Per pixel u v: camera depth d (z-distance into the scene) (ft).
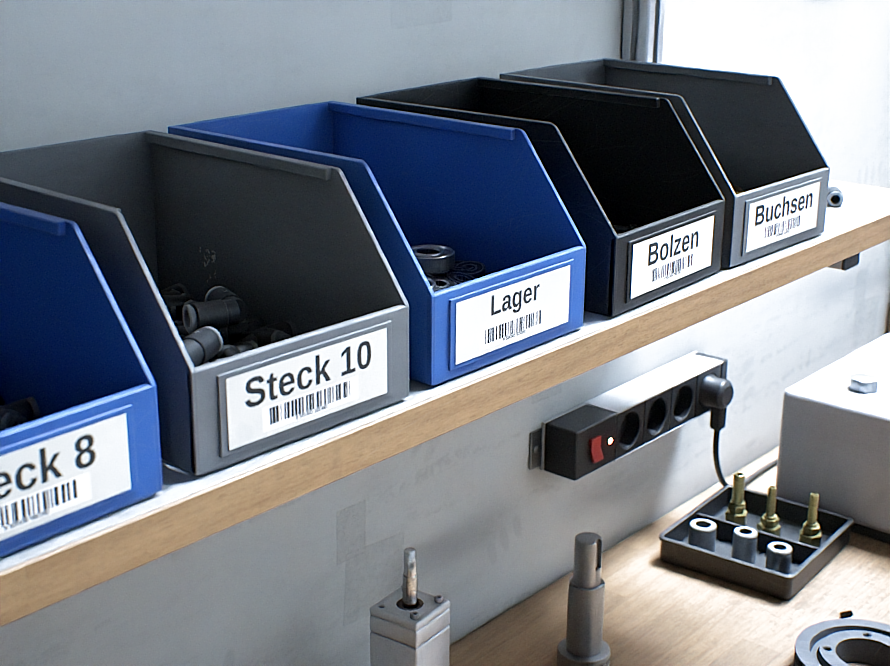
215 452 2.244
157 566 3.396
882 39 5.923
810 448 5.171
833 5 5.511
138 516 2.103
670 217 3.176
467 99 3.693
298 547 3.772
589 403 4.691
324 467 2.394
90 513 2.071
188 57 3.144
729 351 5.452
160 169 2.915
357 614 4.027
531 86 3.606
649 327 3.129
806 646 4.232
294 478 2.342
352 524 3.925
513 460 4.470
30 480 1.968
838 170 5.863
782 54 5.274
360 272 2.571
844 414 5.046
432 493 4.179
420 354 2.626
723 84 3.881
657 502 5.262
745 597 4.686
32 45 2.837
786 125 3.781
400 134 3.186
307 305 2.694
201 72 3.181
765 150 3.840
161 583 3.417
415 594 3.635
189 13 3.121
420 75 3.749
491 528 4.456
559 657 4.254
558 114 3.590
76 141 2.789
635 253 3.059
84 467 2.038
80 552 2.027
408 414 2.539
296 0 3.355
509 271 2.740
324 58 3.466
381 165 3.248
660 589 4.734
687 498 5.441
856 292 6.273
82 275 2.159
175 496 2.171
